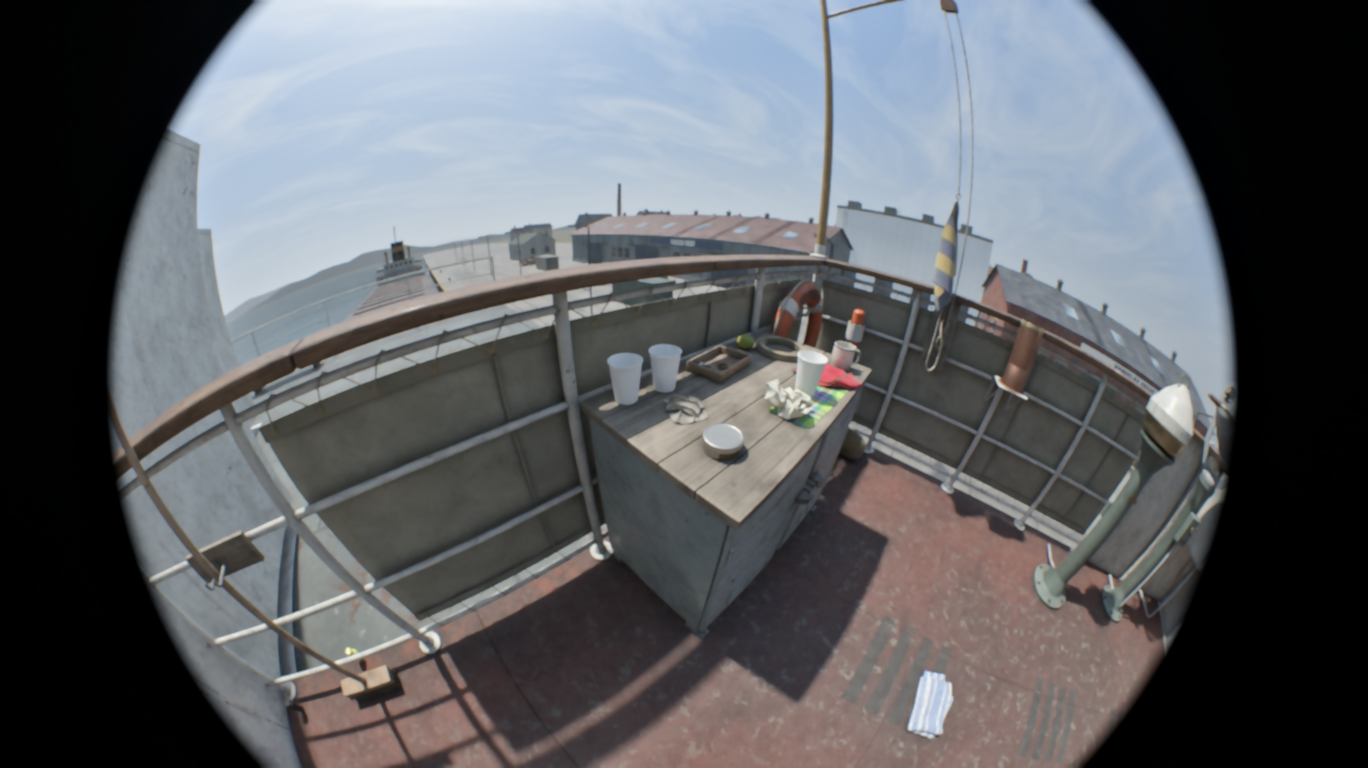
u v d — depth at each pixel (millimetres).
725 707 635
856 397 1056
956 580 887
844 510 1389
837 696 606
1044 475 900
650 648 836
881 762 323
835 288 1701
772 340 1245
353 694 306
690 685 713
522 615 887
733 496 546
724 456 627
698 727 574
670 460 631
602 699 649
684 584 775
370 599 481
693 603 783
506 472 789
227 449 438
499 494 796
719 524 562
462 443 641
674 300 999
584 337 825
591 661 771
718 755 479
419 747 290
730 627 910
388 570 564
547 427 844
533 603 942
